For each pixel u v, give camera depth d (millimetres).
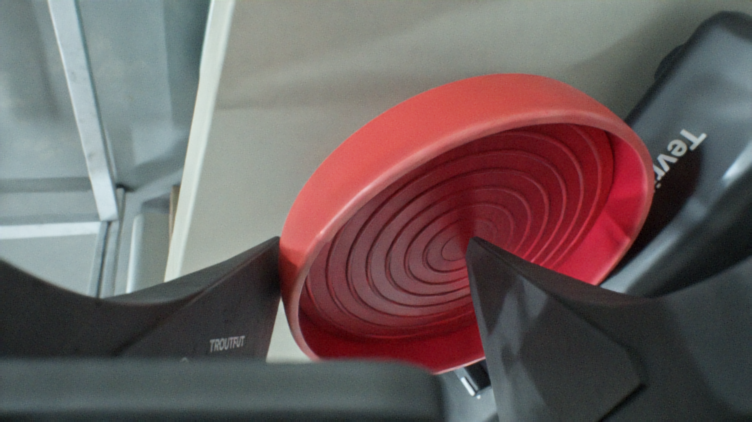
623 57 180
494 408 240
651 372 57
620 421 65
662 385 55
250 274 113
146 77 983
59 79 933
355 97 155
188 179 174
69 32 760
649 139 173
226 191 165
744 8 183
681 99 164
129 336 63
